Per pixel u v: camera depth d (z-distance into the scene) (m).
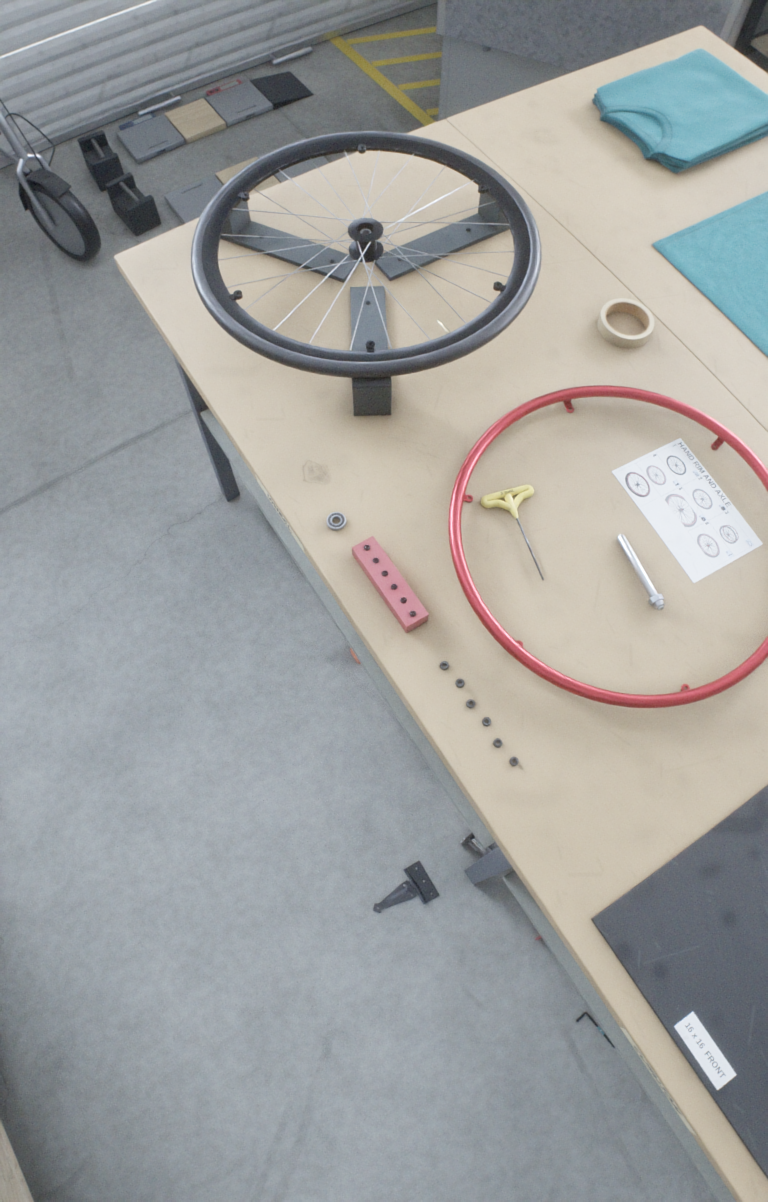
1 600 2.057
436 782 1.865
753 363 1.276
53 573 2.087
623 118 1.489
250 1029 1.653
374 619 1.102
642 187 1.448
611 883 0.960
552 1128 1.566
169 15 2.639
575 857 0.974
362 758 1.889
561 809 0.998
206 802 1.850
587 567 1.129
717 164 1.479
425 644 1.087
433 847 1.807
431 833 1.819
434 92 2.883
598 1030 1.643
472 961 1.707
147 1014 1.664
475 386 1.255
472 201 1.428
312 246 1.369
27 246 2.579
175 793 1.859
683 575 1.123
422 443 1.213
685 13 1.767
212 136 2.789
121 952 1.716
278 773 1.877
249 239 1.379
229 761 1.888
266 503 1.679
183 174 2.705
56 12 2.445
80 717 1.932
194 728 1.920
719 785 1.005
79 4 2.462
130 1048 1.636
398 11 3.083
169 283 1.353
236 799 1.853
